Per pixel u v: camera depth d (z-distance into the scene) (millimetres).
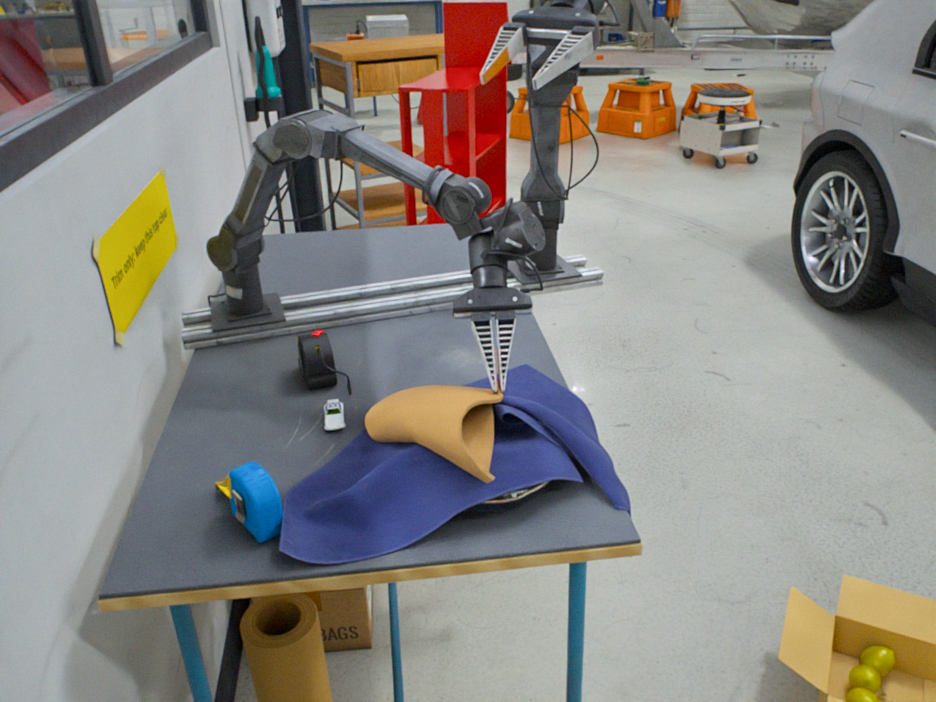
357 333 1388
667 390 2664
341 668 1660
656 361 2849
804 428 2440
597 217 4350
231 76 2193
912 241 2637
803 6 6414
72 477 916
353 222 4354
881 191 2799
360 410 1157
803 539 1988
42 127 951
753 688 1592
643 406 2576
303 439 1092
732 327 3087
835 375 2732
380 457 1044
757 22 6724
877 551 1941
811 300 3303
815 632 1566
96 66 1196
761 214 4351
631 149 5766
